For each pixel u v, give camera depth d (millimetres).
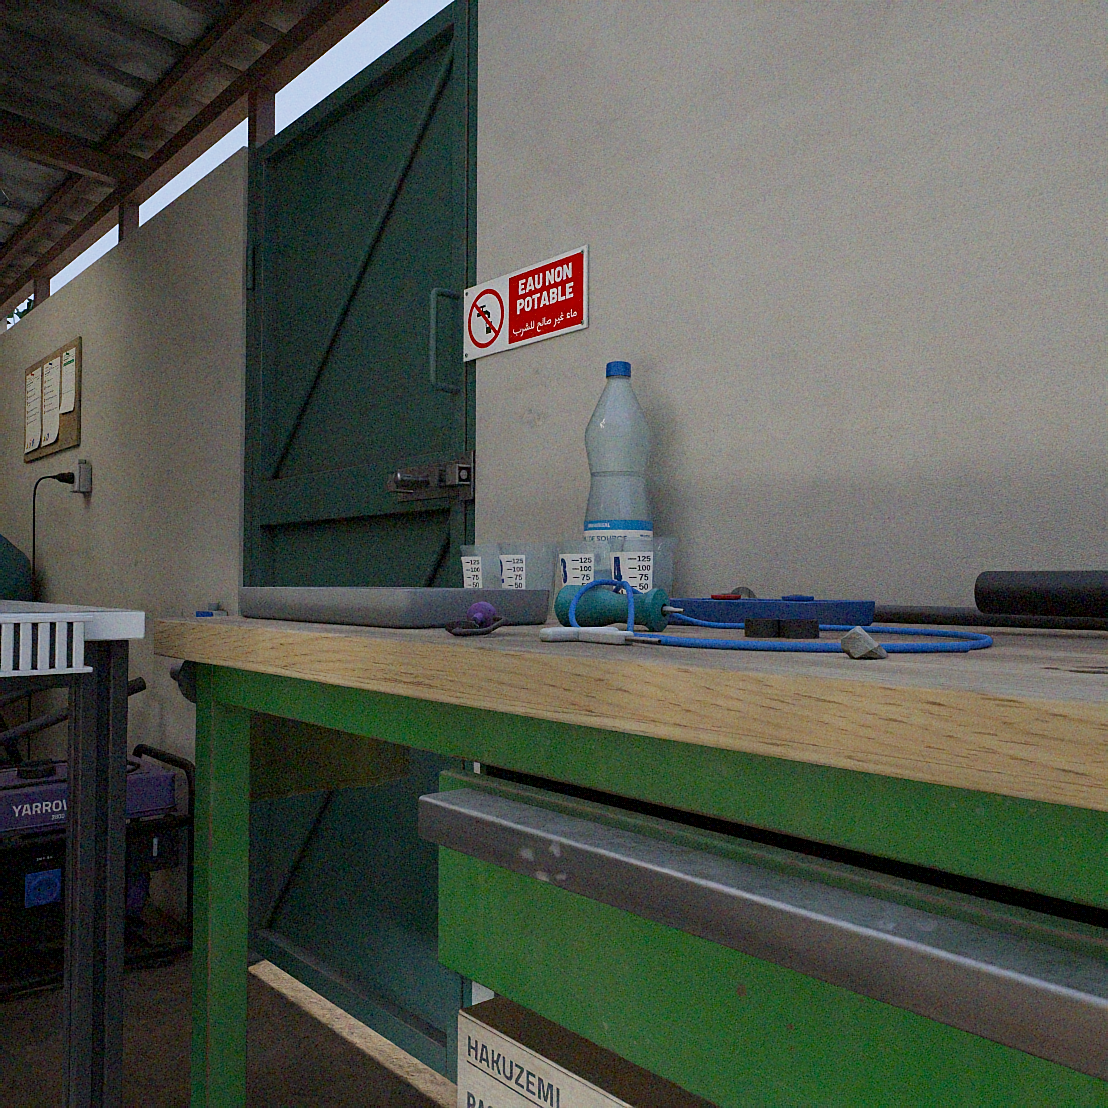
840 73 1119
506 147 1579
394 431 1897
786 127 1173
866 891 389
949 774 352
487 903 572
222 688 904
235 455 2342
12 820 2088
